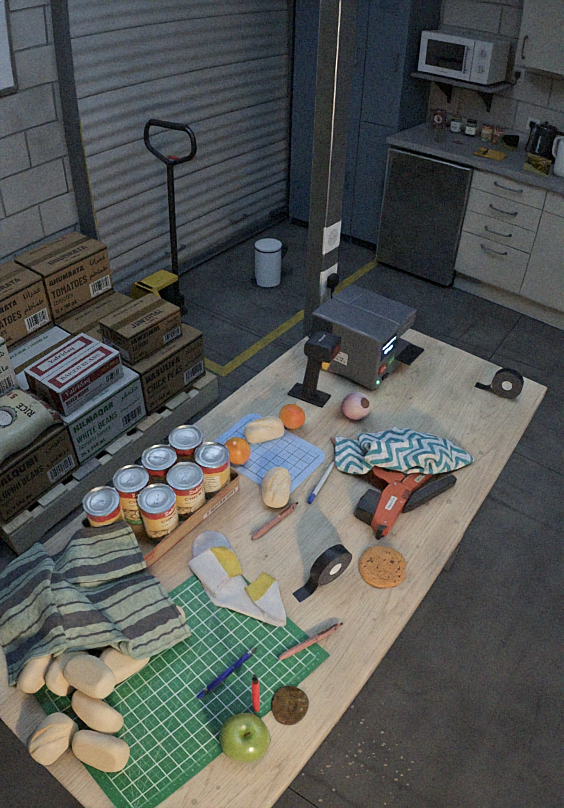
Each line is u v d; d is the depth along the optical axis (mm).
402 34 3057
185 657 974
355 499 1259
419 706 1746
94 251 2658
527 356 3200
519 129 3379
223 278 3771
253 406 1480
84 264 2645
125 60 2732
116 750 791
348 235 4188
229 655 980
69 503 2272
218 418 1444
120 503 1111
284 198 4396
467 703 1748
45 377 2158
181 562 1128
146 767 822
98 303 2794
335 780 1567
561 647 1885
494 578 2116
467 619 1987
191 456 1226
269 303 3544
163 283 2835
